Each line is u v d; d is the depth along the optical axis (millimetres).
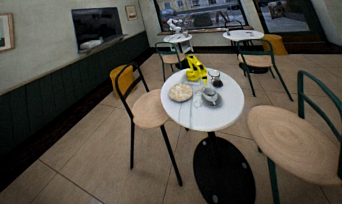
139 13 3660
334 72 1545
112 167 924
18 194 853
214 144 823
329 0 2174
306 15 2509
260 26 2565
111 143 1099
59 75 1575
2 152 1076
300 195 671
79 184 856
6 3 1357
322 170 530
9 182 929
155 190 773
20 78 1292
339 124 976
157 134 1116
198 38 3062
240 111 660
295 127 710
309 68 1692
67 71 1663
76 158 1022
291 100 1242
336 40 2197
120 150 1031
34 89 1350
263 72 1743
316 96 1252
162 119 891
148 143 1052
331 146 603
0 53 1225
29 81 1331
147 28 3653
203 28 3315
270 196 683
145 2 3694
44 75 1449
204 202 697
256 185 730
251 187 718
